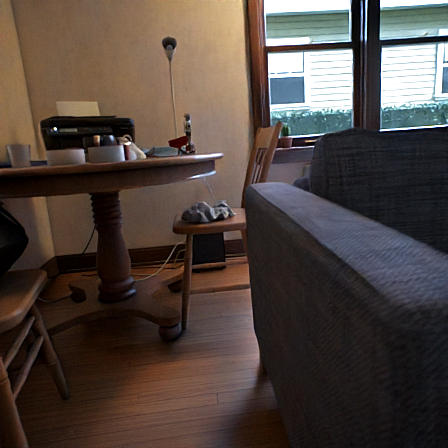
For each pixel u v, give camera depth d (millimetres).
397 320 316
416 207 921
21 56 2224
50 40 2224
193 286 2055
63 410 1135
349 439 417
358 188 885
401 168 902
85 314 1543
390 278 368
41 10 2193
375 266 400
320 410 515
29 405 1173
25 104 2215
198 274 2245
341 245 472
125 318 1719
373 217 901
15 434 795
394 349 317
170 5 2255
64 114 2029
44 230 2321
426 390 309
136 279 2235
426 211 927
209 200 2485
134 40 2268
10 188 1095
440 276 363
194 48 2310
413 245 457
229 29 2311
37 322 1077
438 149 915
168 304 1839
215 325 1589
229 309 1734
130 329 1609
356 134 909
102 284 1658
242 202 1867
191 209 1596
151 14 2253
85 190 1101
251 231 1058
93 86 2290
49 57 2239
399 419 324
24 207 2085
